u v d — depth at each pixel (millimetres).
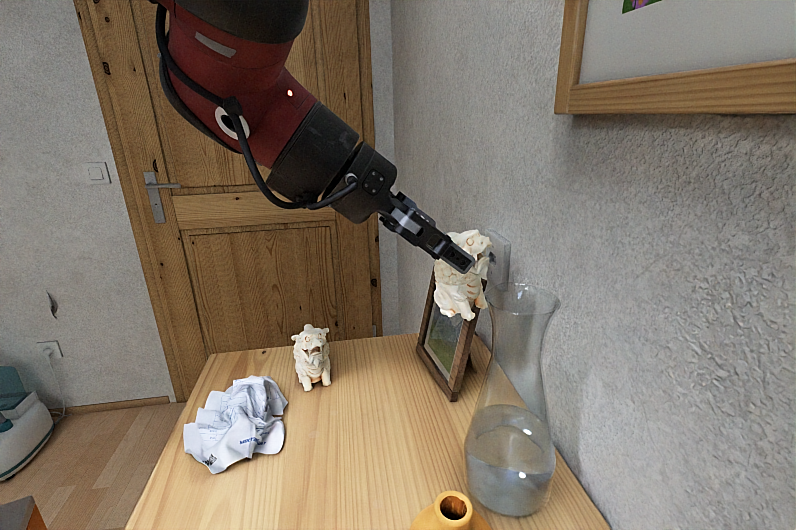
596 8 375
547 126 500
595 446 453
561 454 529
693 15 278
